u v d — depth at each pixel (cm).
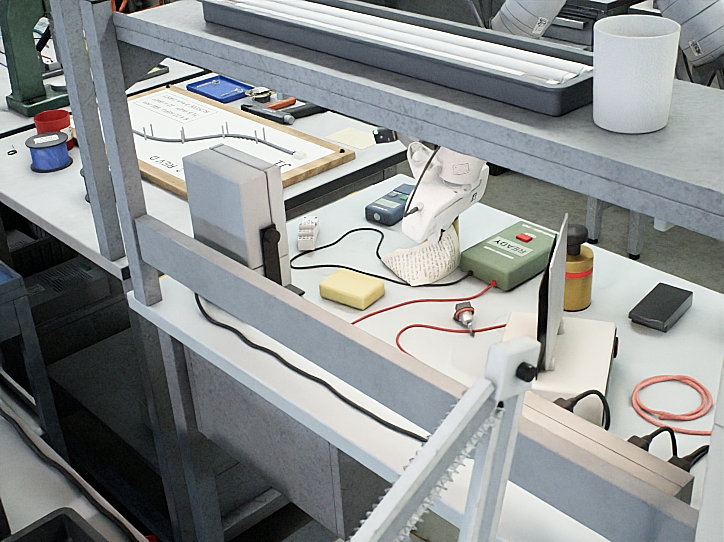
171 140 220.9
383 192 195.8
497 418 62.9
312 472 151.3
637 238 344.4
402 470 123.4
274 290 132.4
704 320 149.1
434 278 163.3
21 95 247.4
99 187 169.9
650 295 151.7
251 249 151.5
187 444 179.1
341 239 179.2
